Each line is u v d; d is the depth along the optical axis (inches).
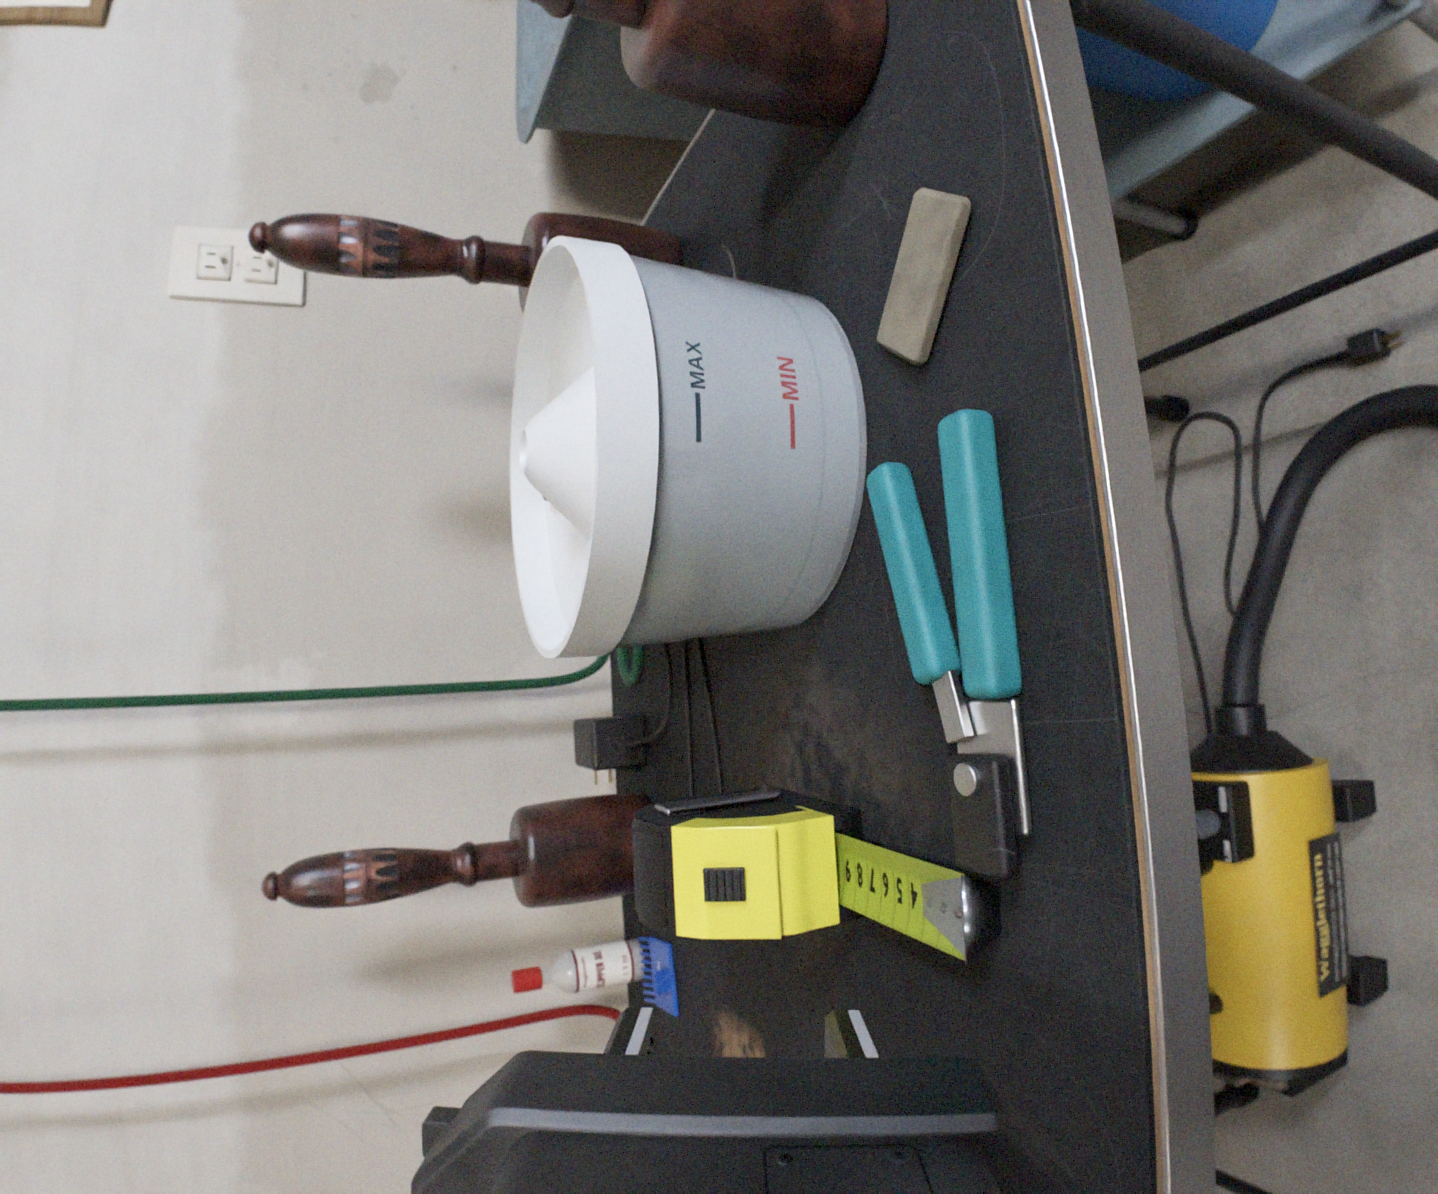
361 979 26.84
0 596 23.97
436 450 30.57
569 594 17.86
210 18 29.04
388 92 31.68
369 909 27.32
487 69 33.60
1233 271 40.37
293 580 27.89
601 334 12.84
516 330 32.53
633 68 14.19
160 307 27.19
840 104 14.97
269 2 30.09
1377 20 26.59
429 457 30.43
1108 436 10.47
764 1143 5.35
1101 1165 10.12
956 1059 6.33
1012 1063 11.72
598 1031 29.81
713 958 21.85
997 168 11.98
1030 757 11.53
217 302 28.03
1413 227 32.30
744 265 19.87
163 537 26.34
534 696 30.74
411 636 29.26
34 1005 22.55
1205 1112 9.59
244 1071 22.92
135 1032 23.70
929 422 13.53
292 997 25.86
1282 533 36.61
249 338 28.34
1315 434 35.64
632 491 12.95
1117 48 30.09
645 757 26.61
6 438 24.61
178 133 28.10
